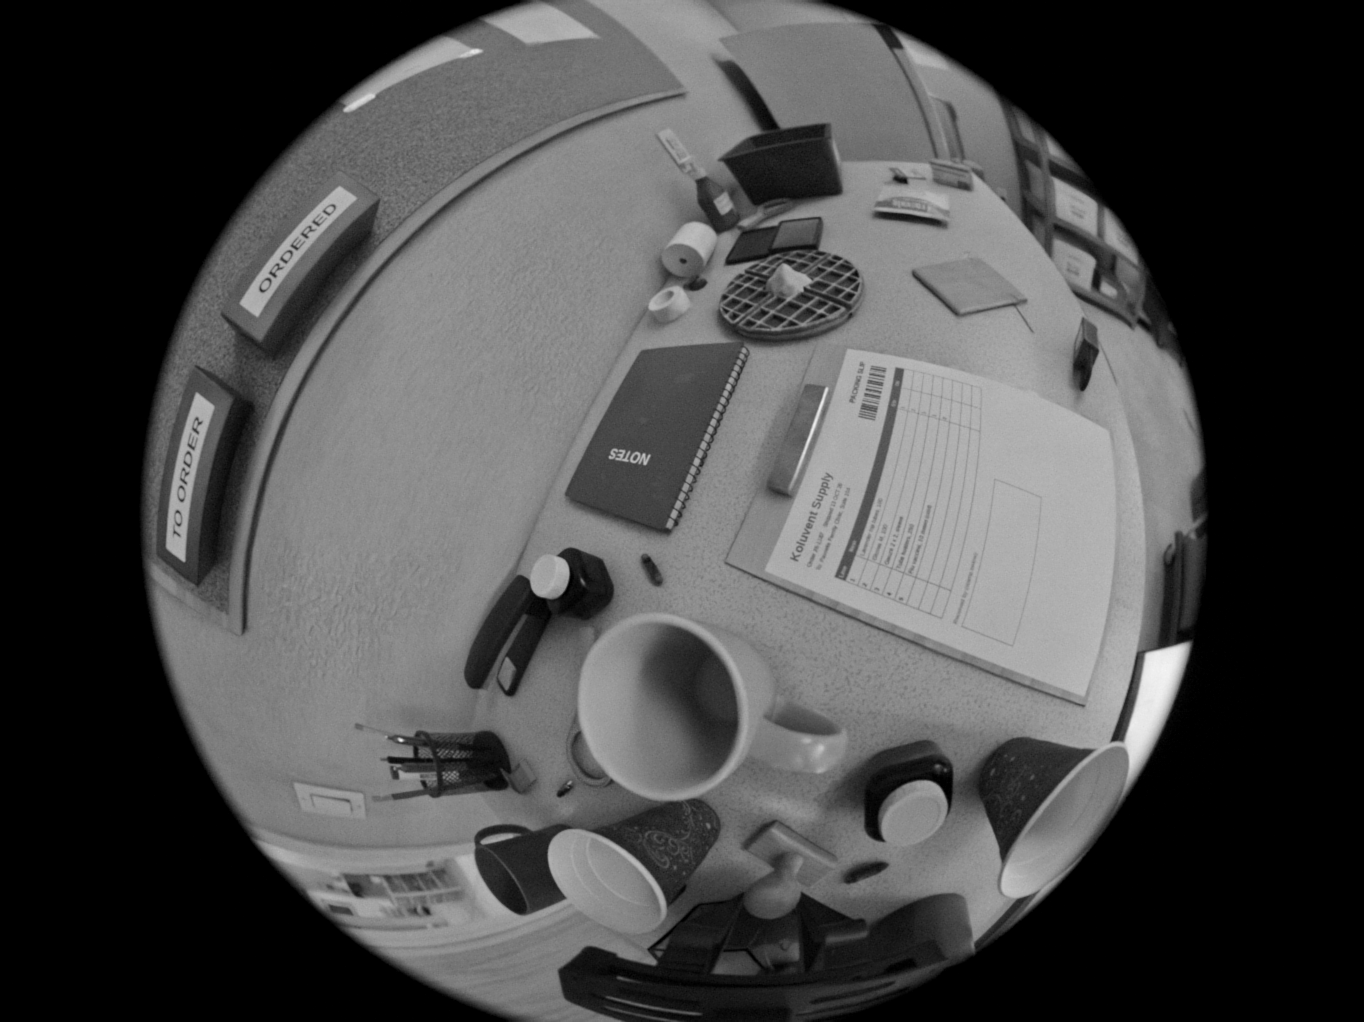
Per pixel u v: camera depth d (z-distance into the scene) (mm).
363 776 194
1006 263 172
